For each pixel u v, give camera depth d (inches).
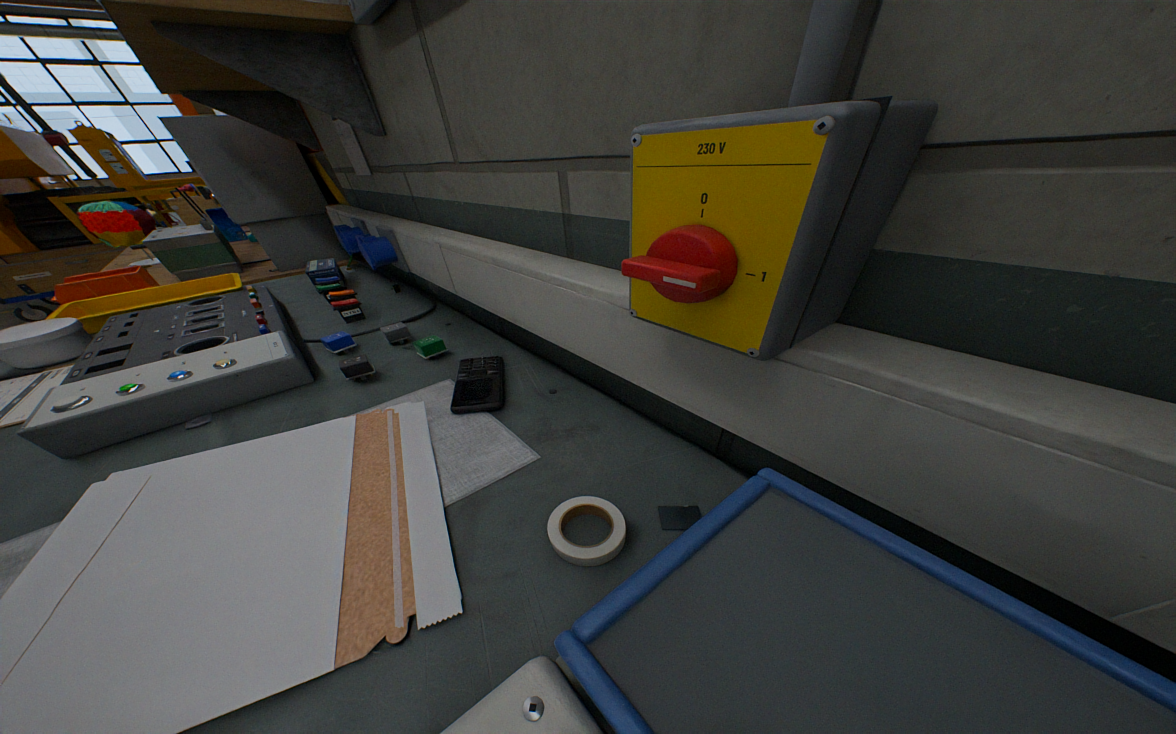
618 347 12.01
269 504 13.16
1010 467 5.75
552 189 13.36
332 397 19.35
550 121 11.74
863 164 4.97
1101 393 5.65
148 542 12.10
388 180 25.78
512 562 10.96
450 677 8.64
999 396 5.75
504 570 10.76
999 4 4.85
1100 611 5.92
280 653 9.10
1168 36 4.17
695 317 7.54
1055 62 4.76
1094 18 4.43
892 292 7.34
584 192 12.24
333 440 15.99
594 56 9.47
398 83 17.71
